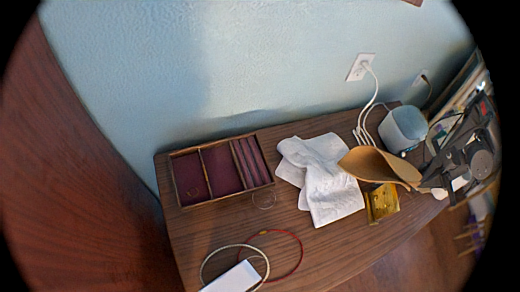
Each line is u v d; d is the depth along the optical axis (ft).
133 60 1.177
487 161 0.785
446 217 4.958
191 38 1.202
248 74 1.631
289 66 1.676
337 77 1.966
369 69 1.771
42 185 0.628
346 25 1.402
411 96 2.853
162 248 2.375
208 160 1.811
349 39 1.545
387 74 2.137
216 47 1.325
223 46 1.334
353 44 1.606
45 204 0.618
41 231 0.537
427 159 2.206
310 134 2.202
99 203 1.171
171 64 1.321
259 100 1.950
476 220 4.523
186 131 2.001
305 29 1.374
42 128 0.689
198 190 1.694
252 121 2.204
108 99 1.347
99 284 0.811
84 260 0.777
